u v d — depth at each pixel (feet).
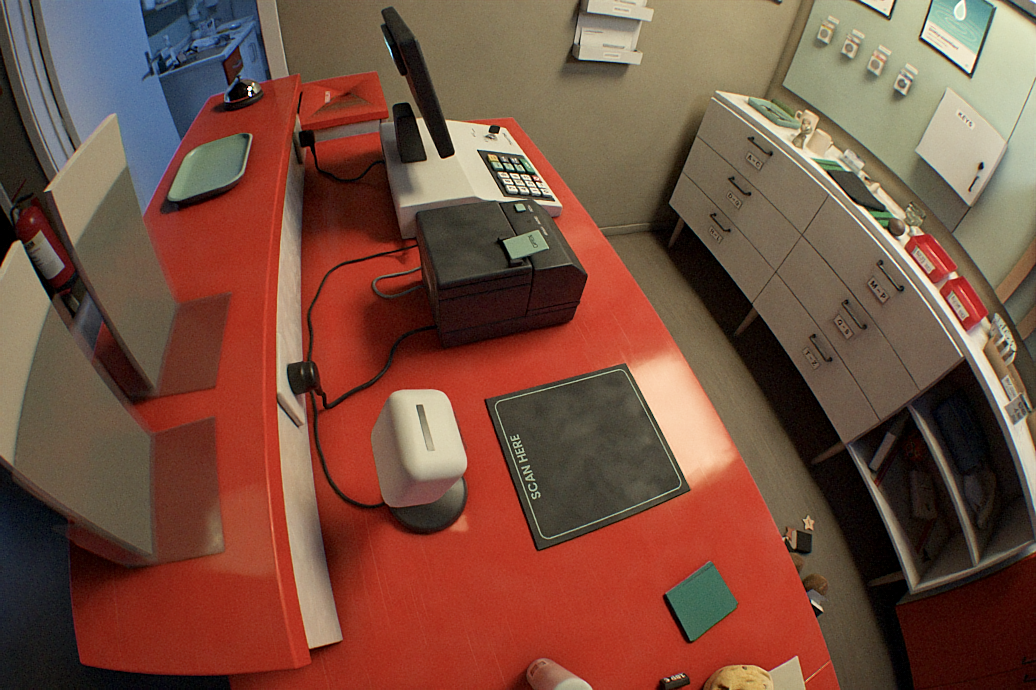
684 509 1.509
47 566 2.887
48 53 1.767
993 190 2.140
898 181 3.557
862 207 3.321
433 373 1.783
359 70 3.618
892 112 3.197
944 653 2.099
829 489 4.566
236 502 0.835
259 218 1.408
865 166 3.981
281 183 1.596
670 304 6.219
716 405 5.229
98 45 2.718
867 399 3.611
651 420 1.719
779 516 4.354
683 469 1.607
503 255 1.598
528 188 2.382
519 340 1.918
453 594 1.287
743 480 1.588
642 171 6.023
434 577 1.315
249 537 0.794
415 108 4.207
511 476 1.551
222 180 1.531
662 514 1.495
